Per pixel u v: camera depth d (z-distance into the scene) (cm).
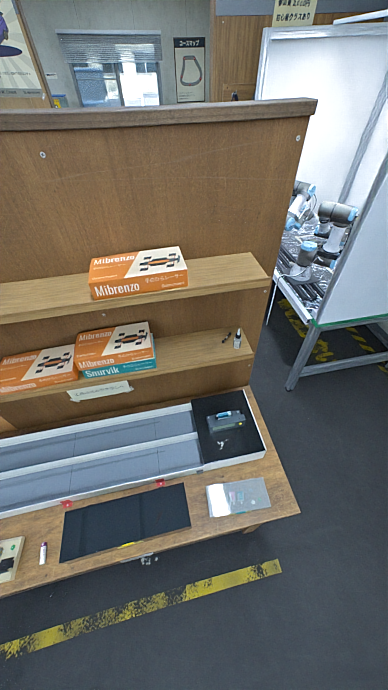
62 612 116.6
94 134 42.1
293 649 108.3
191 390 105.2
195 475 86.3
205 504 80.5
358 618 113.9
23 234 50.6
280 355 214.2
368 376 198.4
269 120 45.5
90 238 53.8
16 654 109.4
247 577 122.5
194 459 89.5
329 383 194.8
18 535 76.3
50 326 67.9
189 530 76.1
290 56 155.0
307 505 141.6
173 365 72.1
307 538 132.0
